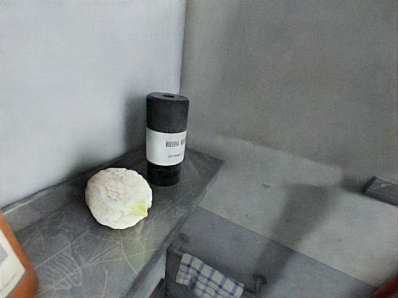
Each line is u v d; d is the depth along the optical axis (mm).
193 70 478
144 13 325
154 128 304
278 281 641
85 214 278
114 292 193
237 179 551
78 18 234
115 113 337
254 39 393
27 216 241
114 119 339
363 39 322
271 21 368
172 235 280
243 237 632
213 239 705
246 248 646
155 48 378
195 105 515
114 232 258
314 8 334
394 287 409
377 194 394
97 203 225
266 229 577
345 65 345
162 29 379
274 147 465
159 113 289
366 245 460
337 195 443
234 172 546
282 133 443
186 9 428
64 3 216
